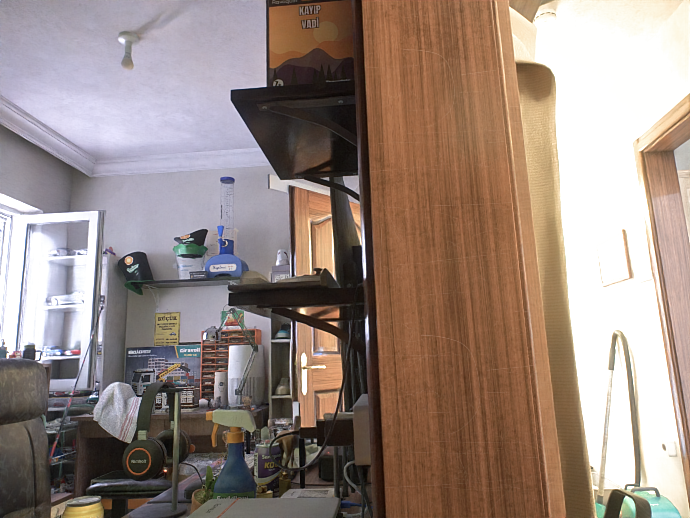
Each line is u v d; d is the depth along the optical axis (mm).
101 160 4055
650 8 2492
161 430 3096
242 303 678
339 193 1275
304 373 2957
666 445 2719
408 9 630
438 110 600
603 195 3434
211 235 3952
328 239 3291
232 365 3345
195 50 2696
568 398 727
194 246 3724
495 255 561
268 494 1053
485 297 553
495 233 566
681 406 2619
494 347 542
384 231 578
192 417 3053
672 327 2682
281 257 3534
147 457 1034
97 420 3067
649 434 2981
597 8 2478
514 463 519
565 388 732
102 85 2999
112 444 3489
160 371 3647
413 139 596
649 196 2841
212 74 2926
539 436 536
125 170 4096
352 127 839
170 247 3963
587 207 3713
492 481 517
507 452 521
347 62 764
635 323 3081
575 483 705
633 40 2747
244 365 3318
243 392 3285
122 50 2673
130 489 1544
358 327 1130
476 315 551
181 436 1177
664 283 2737
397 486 524
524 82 847
